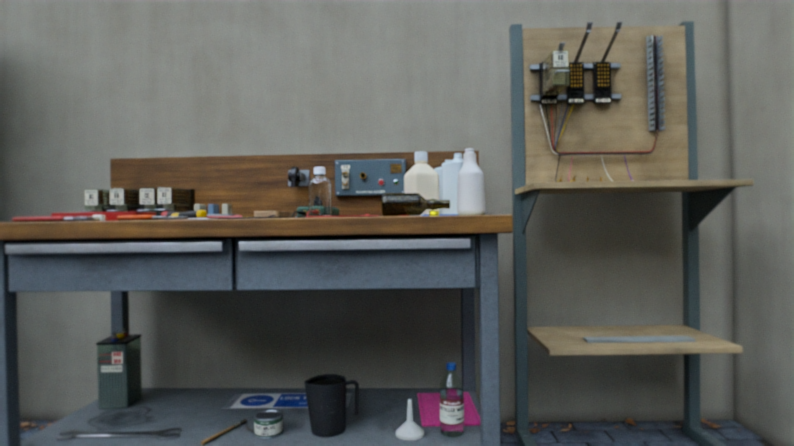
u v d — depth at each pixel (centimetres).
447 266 125.5
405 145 196.7
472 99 195.9
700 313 192.8
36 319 201.6
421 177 161.9
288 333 198.1
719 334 192.5
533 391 194.8
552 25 195.0
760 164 175.4
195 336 199.3
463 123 196.0
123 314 183.3
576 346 152.4
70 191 201.2
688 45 177.5
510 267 195.3
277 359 198.2
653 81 175.0
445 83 196.3
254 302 198.6
